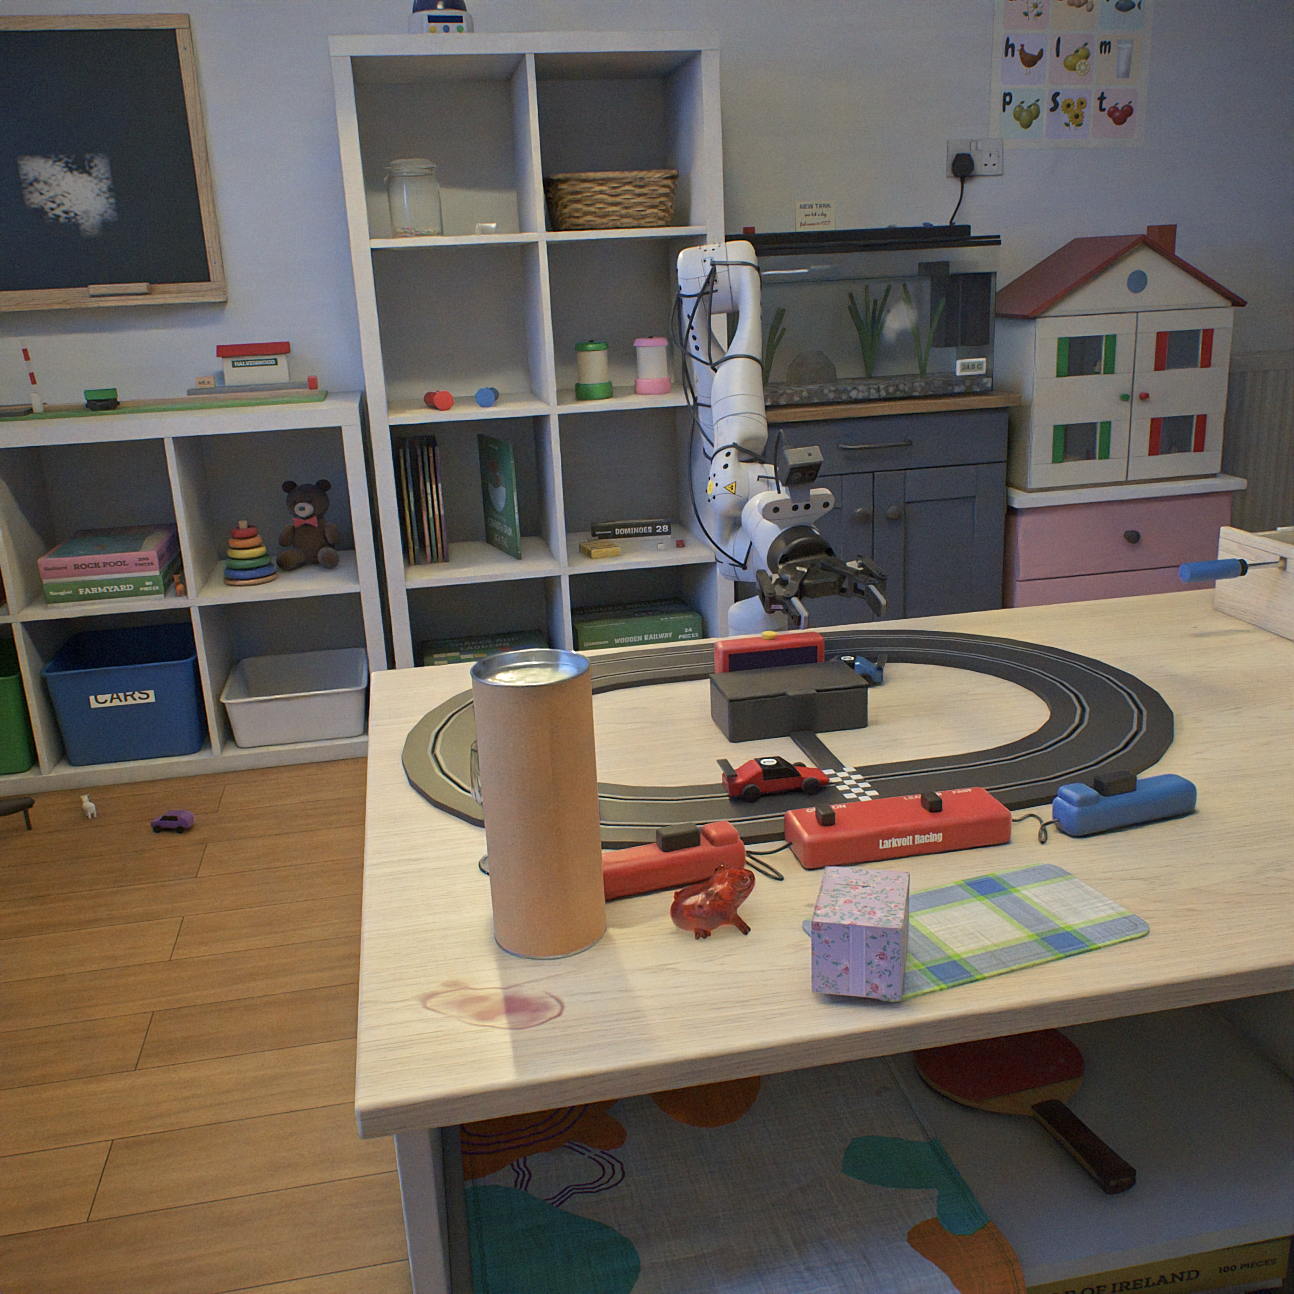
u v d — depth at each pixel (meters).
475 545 3.111
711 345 1.775
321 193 2.900
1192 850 1.036
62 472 2.958
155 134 2.793
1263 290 3.417
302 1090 1.693
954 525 3.026
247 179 2.863
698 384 1.814
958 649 1.560
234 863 2.367
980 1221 0.987
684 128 2.792
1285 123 3.299
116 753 2.781
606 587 3.291
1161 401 3.052
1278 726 1.290
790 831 1.060
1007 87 3.132
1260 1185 1.016
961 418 2.947
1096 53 3.152
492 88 2.909
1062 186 3.230
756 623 1.953
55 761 2.792
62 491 2.970
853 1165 1.058
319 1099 1.673
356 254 2.568
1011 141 3.171
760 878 1.023
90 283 2.850
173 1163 1.564
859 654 1.559
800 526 1.509
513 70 2.734
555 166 2.982
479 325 3.048
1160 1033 1.217
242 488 3.046
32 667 2.696
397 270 2.978
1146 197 3.281
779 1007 0.845
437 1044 0.822
